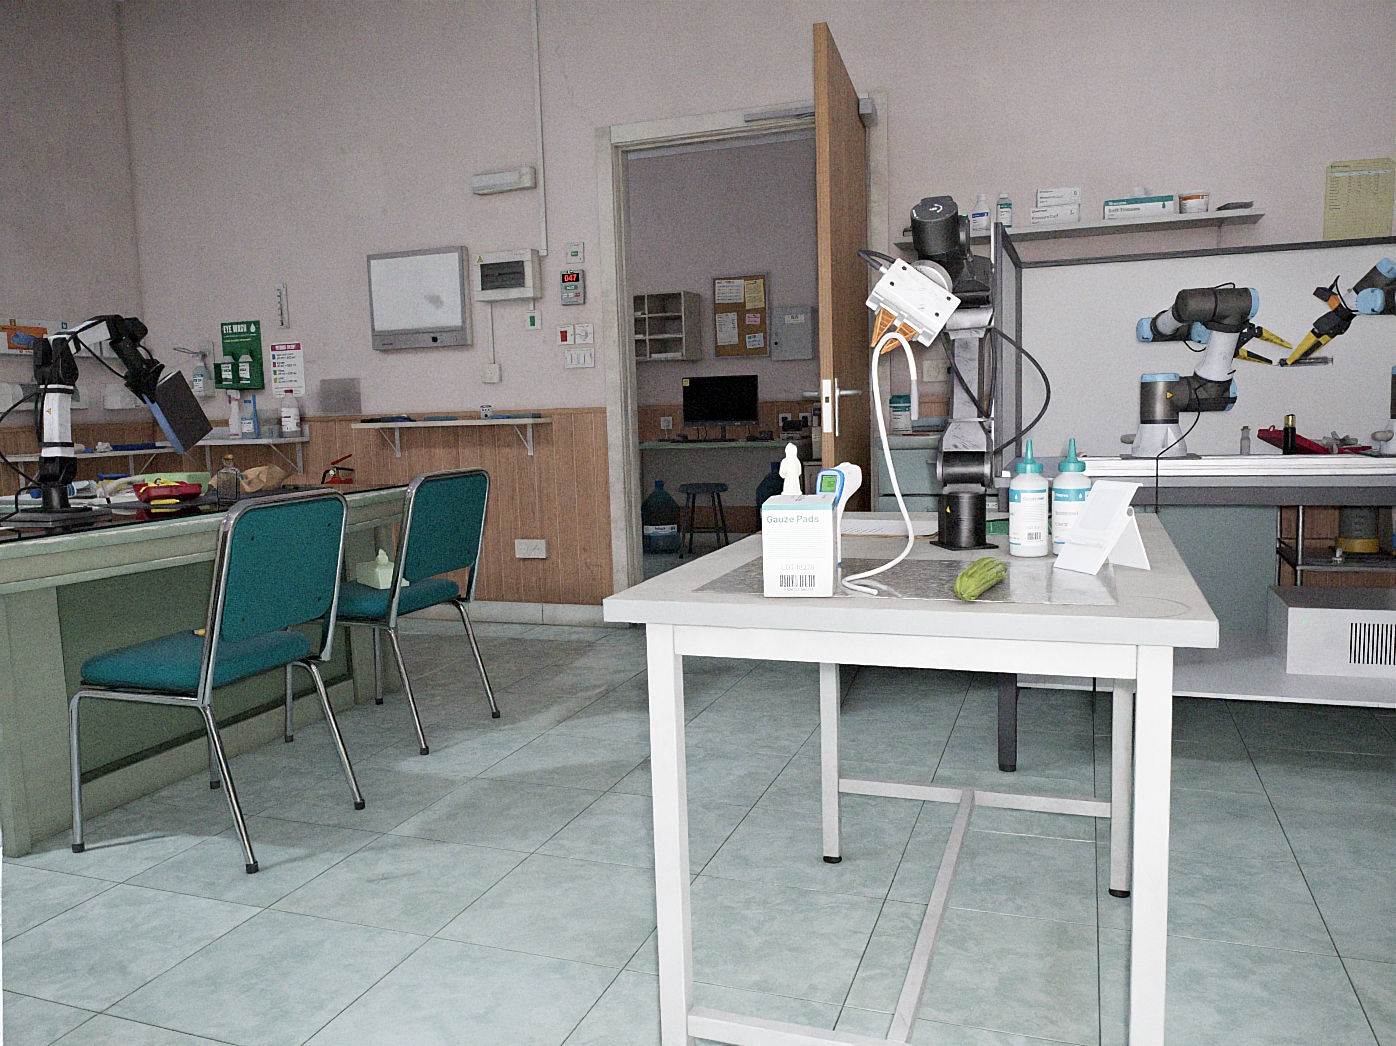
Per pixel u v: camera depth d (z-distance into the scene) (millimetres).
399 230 5007
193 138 5362
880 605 1239
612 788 2806
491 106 4769
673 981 1412
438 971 1912
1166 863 1179
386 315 5018
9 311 4899
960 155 4105
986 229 3988
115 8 5415
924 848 2369
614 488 4759
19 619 2505
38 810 2554
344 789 2860
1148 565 1421
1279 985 1775
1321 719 3181
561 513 4872
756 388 7025
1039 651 1206
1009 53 4002
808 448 6888
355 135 5031
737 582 1420
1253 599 3464
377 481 5202
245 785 2913
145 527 2639
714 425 7158
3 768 2445
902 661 1262
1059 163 3987
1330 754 2877
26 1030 1758
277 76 5145
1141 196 3795
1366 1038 1620
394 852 2439
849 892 2169
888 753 3011
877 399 1298
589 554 4847
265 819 2662
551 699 3684
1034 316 3523
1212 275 3326
